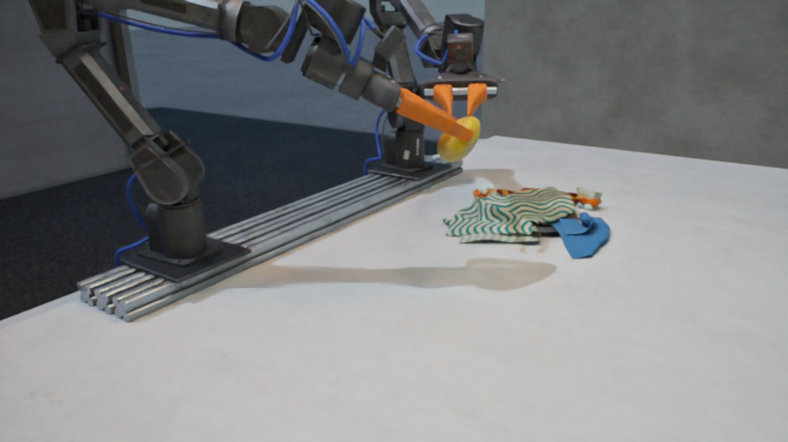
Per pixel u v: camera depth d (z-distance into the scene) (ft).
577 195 3.965
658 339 2.554
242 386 2.291
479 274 3.179
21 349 2.562
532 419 2.086
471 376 2.328
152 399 2.226
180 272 2.966
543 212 3.850
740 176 4.783
